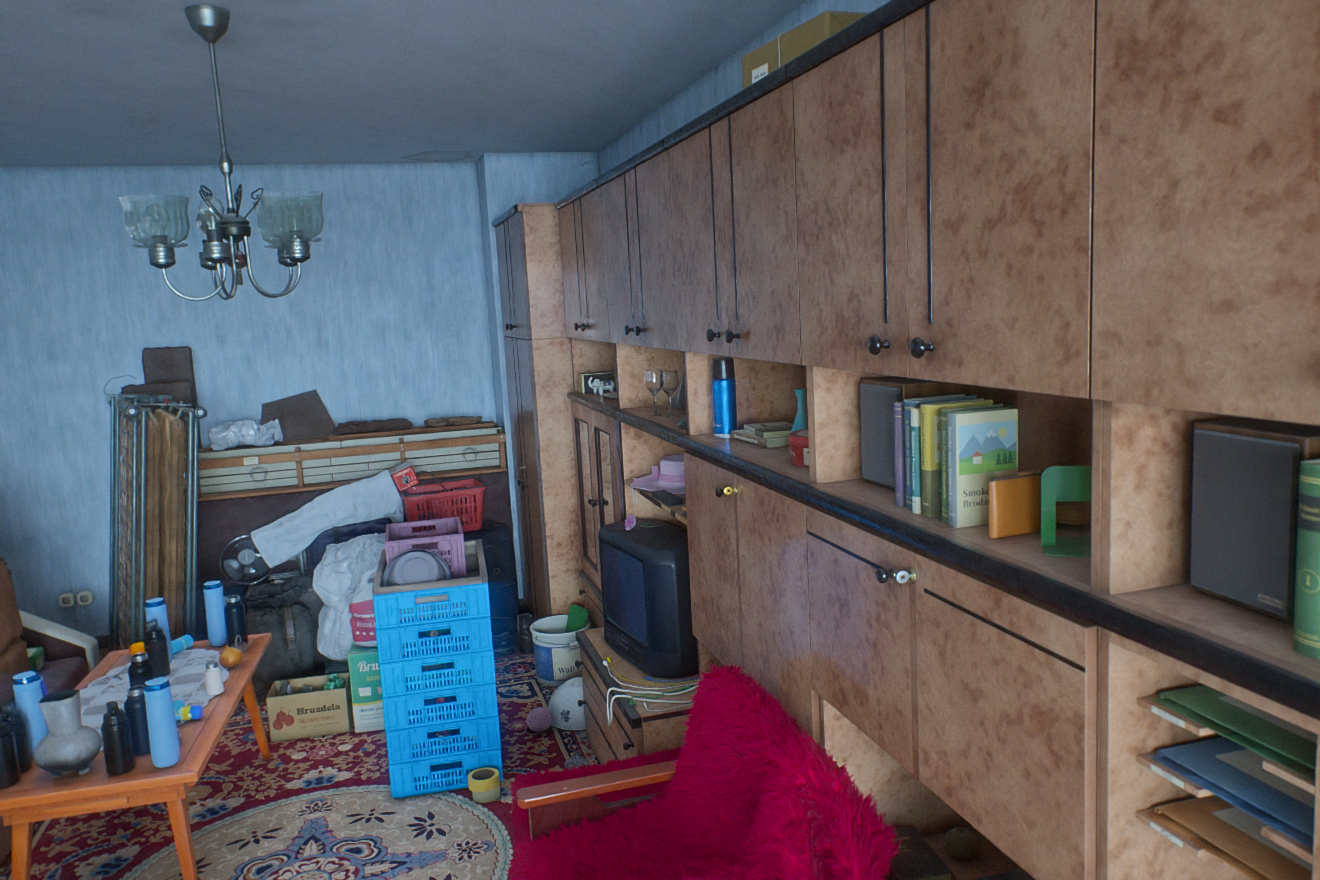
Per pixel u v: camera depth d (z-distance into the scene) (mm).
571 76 3705
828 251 1969
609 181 3639
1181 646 1158
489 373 5923
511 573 5299
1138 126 1167
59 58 3125
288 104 3944
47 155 4841
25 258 5182
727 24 3111
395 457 5398
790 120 2085
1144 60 1150
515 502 5680
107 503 5434
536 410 4721
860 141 1805
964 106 1491
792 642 2337
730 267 2506
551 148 5383
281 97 3813
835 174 1911
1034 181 1353
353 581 4432
